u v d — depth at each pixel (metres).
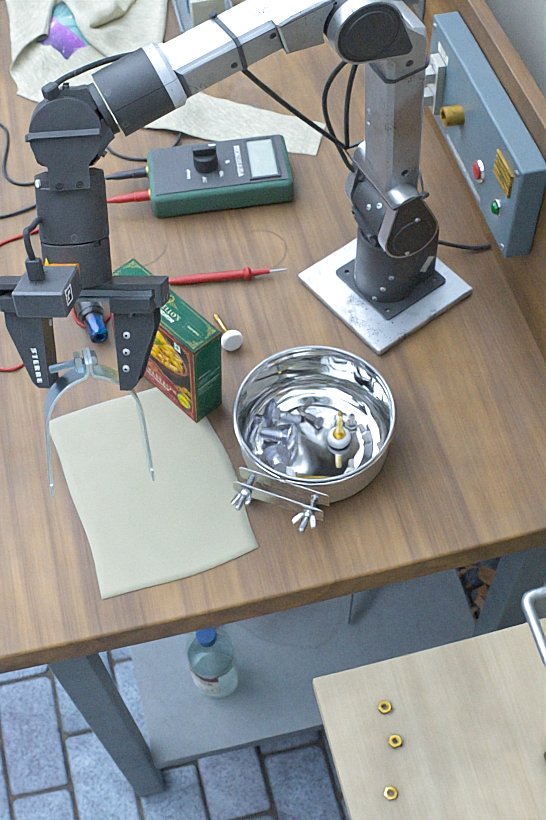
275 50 0.850
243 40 0.830
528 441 1.110
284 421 1.116
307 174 1.326
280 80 1.423
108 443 1.126
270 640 1.650
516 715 0.857
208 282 1.238
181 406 1.136
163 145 1.363
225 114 1.386
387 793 0.825
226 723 1.581
